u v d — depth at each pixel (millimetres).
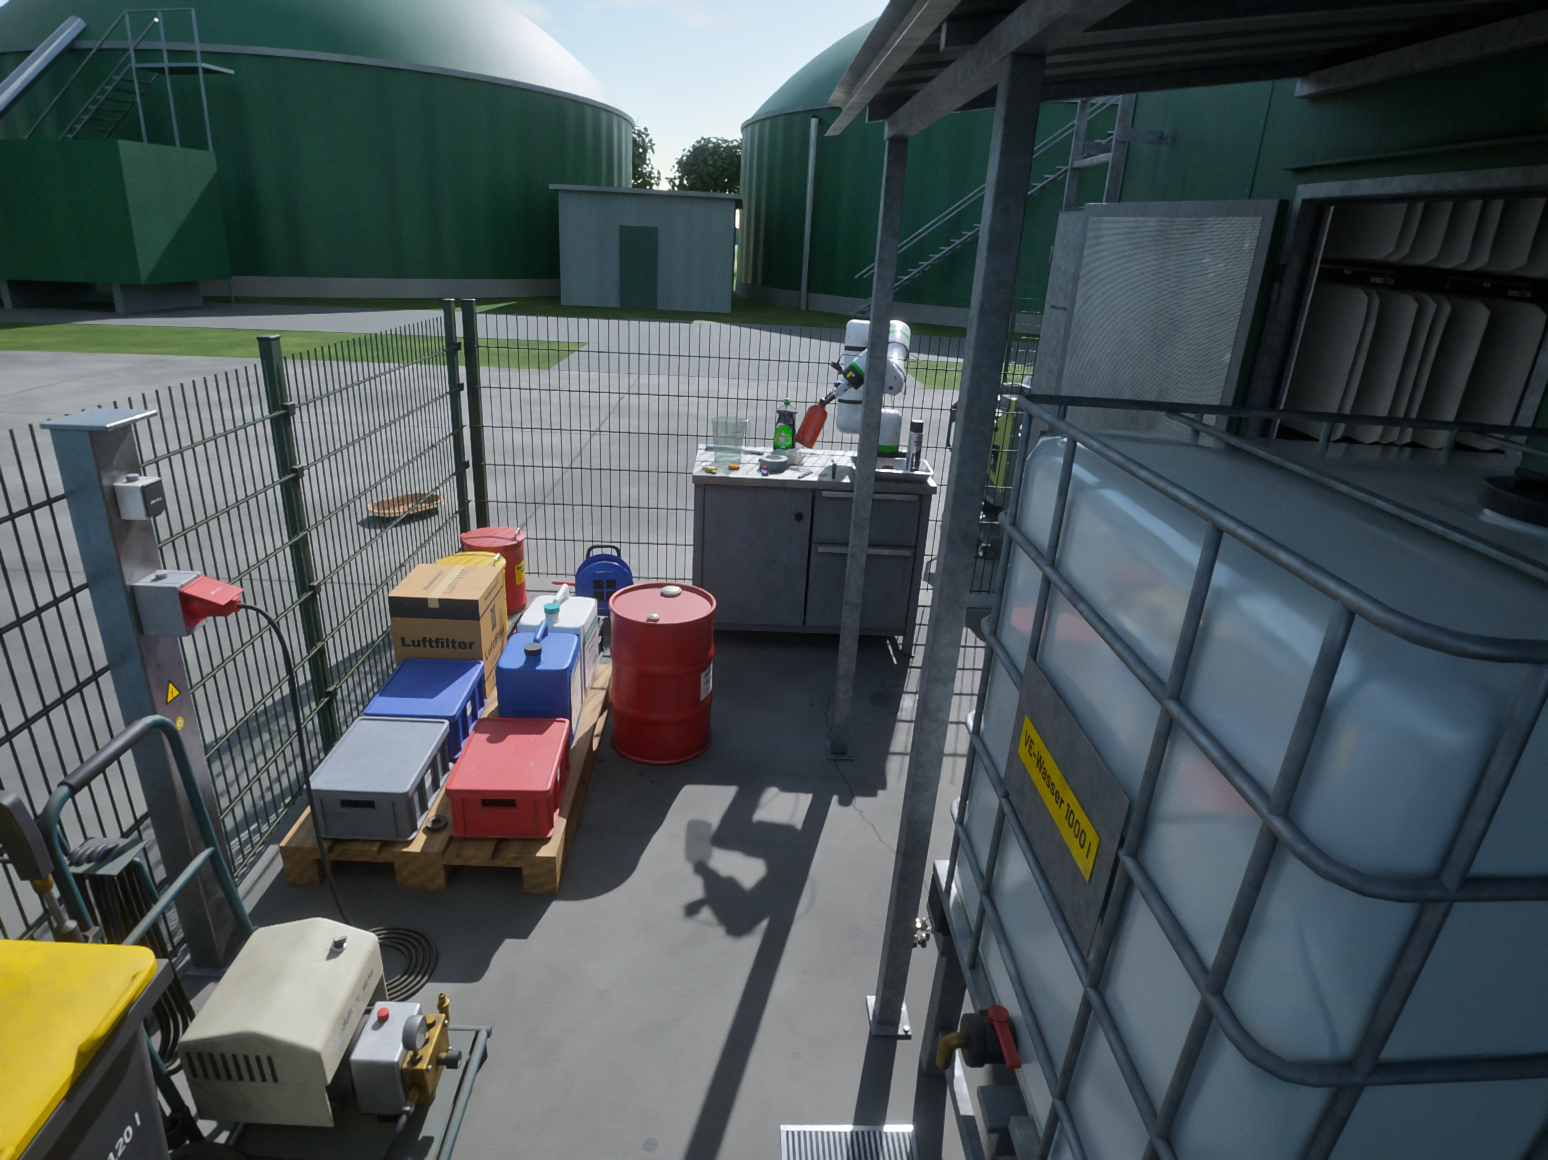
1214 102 3036
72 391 9033
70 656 1733
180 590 1775
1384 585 760
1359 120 2287
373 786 2403
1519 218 2689
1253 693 777
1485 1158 791
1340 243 2897
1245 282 2672
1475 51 1845
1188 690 890
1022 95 1353
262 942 1731
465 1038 1905
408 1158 1639
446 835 2489
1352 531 921
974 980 1541
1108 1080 1021
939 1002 1905
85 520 1690
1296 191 2556
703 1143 1811
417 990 2132
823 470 3887
